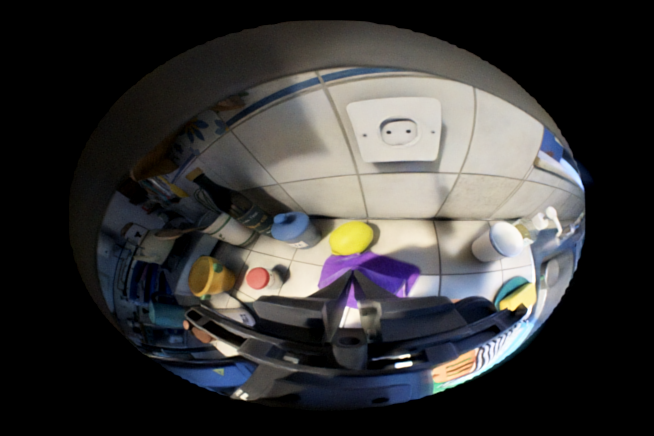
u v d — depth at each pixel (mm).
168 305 124
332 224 331
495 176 102
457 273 157
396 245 243
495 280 106
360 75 52
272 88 73
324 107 97
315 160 178
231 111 100
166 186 387
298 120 118
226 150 174
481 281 122
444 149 108
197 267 262
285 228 248
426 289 162
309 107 99
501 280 97
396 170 163
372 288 63
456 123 70
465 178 132
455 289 138
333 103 92
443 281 159
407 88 55
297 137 143
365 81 59
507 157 66
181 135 129
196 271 256
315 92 79
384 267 218
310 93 81
